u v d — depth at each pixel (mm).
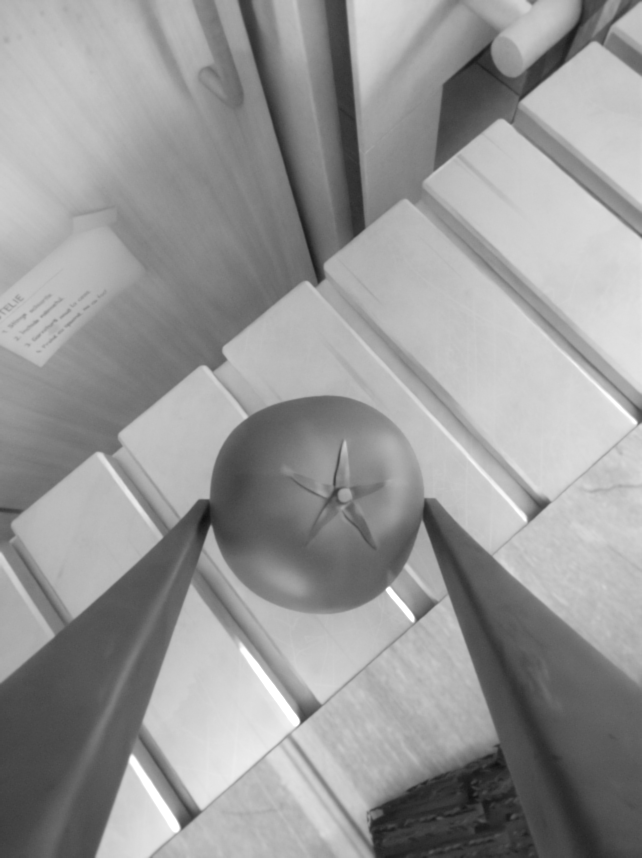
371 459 156
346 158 420
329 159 422
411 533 159
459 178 225
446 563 144
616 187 218
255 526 149
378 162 384
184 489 210
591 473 195
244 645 198
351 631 193
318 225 538
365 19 275
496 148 226
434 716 184
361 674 189
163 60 310
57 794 76
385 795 181
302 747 186
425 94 362
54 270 364
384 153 381
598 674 98
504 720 99
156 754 203
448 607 191
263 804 184
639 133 221
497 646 107
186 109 345
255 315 607
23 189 308
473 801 170
